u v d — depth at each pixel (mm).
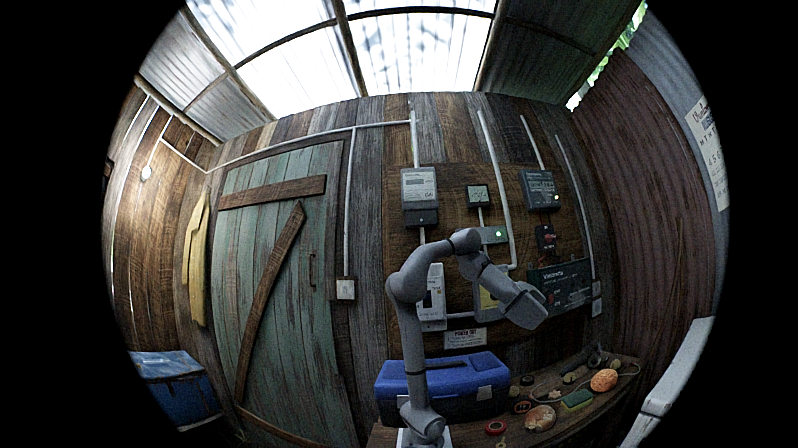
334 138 942
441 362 522
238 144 1006
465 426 346
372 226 804
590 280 587
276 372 609
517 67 916
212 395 347
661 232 390
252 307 682
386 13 572
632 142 522
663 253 369
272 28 474
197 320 598
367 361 650
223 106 826
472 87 1157
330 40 691
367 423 550
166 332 327
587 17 327
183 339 468
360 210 825
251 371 592
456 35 746
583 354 461
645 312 421
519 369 611
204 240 749
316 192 832
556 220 768
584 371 402
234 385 537
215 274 743
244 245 791
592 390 273
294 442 439
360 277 748
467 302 691
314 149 929
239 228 819
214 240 803
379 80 1076
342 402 572
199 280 658
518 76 1003
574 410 234
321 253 777
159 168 434
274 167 914
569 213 775
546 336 645
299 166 903
